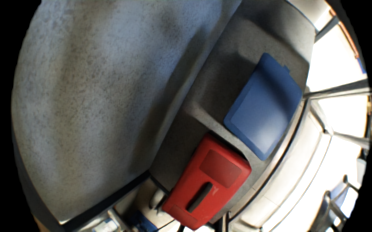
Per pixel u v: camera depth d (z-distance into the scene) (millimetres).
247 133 325
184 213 365
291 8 296
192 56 484
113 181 402
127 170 490
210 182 331
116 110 265
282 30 355
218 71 483
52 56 52
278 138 291
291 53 353
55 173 99
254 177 443
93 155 238
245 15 417
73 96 127
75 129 155
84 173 214
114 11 118
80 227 126
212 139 345
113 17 124
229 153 319
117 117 281
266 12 372
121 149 369
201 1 284
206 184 328
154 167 612
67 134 134
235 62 456
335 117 337
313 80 441
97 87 178
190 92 527
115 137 309
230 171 309
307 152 479
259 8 383
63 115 114
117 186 458
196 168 344
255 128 316
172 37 302
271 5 351
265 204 589
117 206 568
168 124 693
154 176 617
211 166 327
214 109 496
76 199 182
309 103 380
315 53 398
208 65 496
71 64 98
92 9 78
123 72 226
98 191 310
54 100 84
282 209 530
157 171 607
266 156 305
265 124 305
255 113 315
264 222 579
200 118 517
